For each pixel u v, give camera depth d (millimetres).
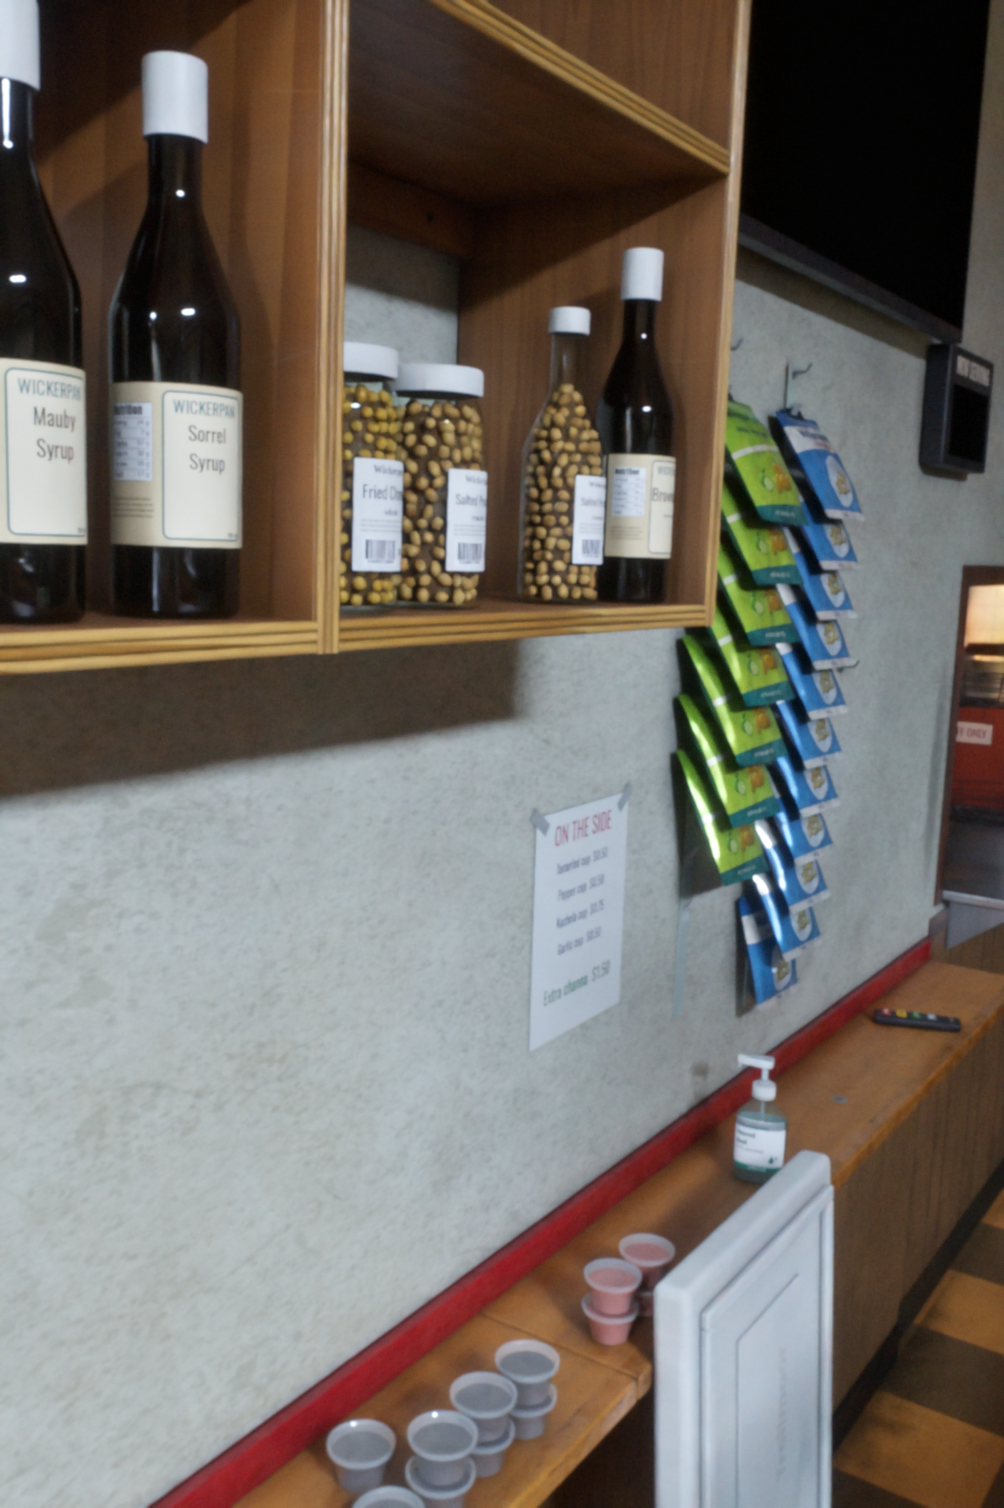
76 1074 1024
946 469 2639
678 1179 1864
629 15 1173
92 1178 1049
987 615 8542
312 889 1227
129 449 720
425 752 1346
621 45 1180
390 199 1179
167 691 1056
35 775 962
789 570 1786
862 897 2548
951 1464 2719
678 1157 1932
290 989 1218
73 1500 1071
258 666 1137
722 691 1756
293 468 770
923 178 2150
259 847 1163
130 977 1058
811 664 1977
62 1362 1045
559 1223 1658
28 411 641
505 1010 1529
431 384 906
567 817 1591
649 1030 1846
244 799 1141
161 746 1057
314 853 1224
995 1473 2697
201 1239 1159
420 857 1360
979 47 2309
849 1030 2472
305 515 769
